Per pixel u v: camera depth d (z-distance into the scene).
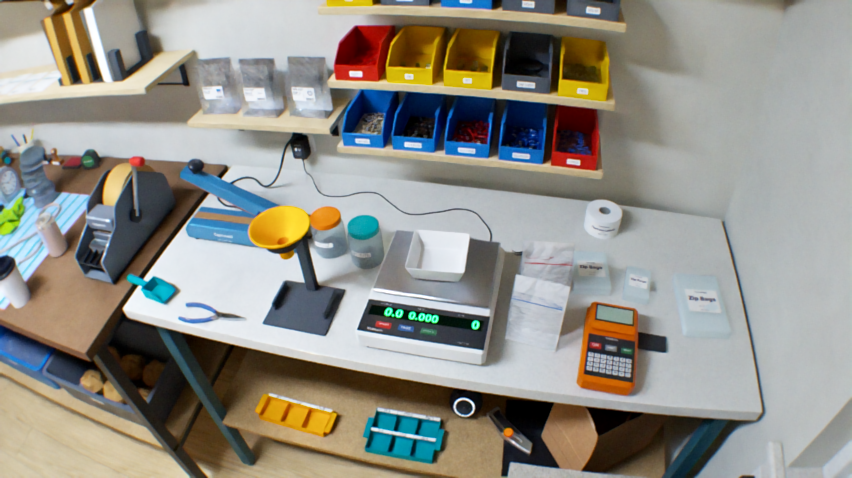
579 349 1.056
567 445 1.350
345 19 1.236
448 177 1.488
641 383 0.985
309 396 1.644
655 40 1.095
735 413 0.919
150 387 1.609
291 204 1.446
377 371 1.065
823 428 0.674
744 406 0.918
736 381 0.964
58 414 1.915
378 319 1.061
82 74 1.248
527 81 1.069
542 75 1.139
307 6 1.230
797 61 0.896
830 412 0.664
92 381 1.582
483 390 1.027
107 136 1.675
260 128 1.313
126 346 1.759
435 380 1.039
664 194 1.357
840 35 0.700
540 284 1.006
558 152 1.162
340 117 1.329
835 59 0.729
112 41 1.207
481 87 1.099
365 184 1.500
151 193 1.342
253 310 1.165
